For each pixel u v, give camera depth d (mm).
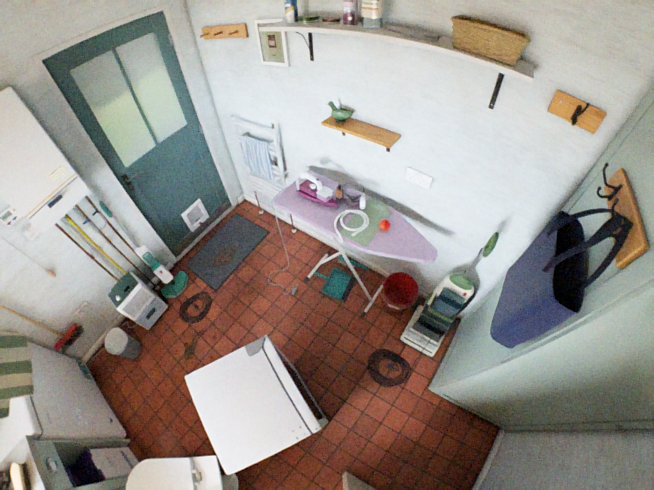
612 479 525
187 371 1815
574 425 806
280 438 891
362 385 1756
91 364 1779
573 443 790
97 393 1547
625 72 469
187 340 1969
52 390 1122
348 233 1442
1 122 667
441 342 1837
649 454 463
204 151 2174
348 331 2005
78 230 1424
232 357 1095
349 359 1876
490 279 1523
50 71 882
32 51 754
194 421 1586
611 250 439
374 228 1456
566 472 722
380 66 1029
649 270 329
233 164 2516
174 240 2336
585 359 553
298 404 976
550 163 844
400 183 1477
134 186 1734
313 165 1825
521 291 713
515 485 942
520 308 660
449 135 1082
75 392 1315
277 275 2316
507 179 1034
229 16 1207
